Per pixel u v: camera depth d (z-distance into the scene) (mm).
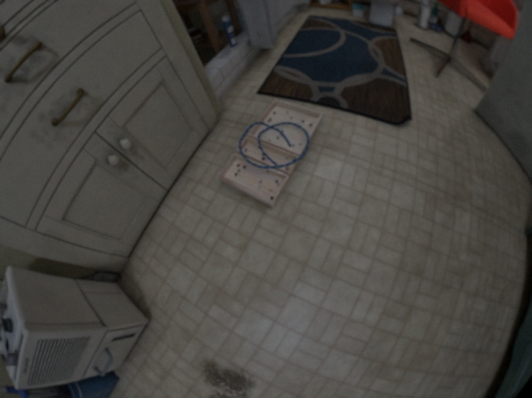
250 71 1098
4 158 260
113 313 456
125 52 450
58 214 425
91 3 298
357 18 1210
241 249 635
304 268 551
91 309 401
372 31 1049
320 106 833
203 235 694
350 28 1117
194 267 644
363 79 835
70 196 451
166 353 501
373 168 632
